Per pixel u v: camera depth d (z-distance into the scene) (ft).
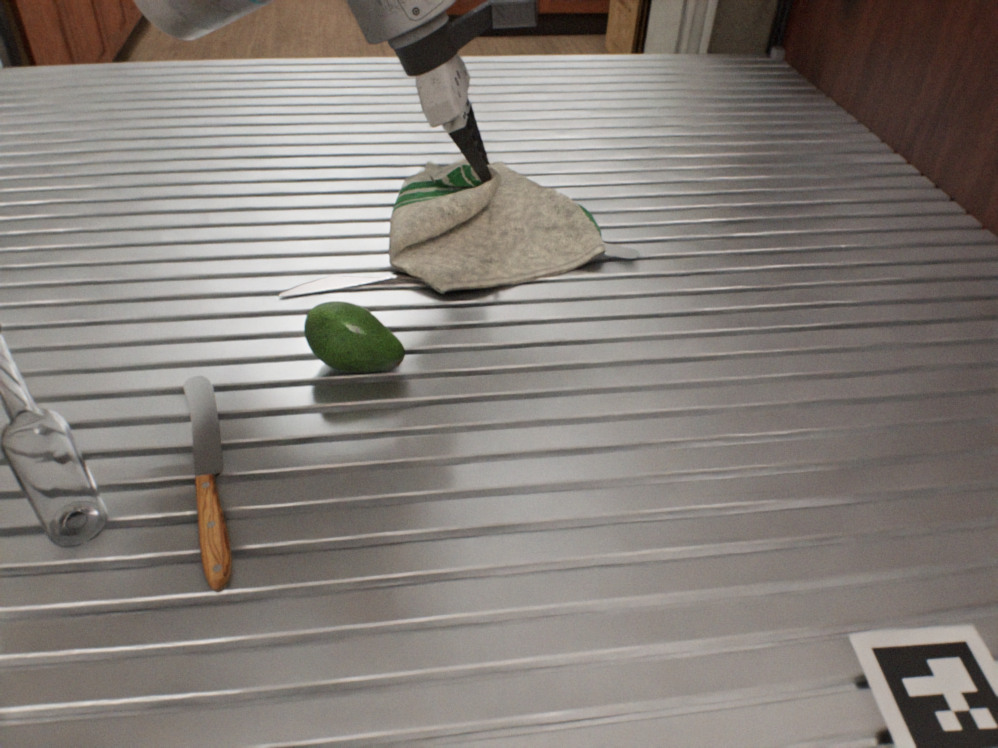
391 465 1.901
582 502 1.810
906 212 2.985
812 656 1.526
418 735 1.404
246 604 1.575
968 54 2.938
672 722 1.416
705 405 2.086
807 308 2.491
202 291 2.420
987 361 2.282
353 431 1.967
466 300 2.432
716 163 3.260
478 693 1.447
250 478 1.863
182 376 2.108
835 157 3.348
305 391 2.077
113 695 1.415
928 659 1.523
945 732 1.407
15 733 1.351
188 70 3.906
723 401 2.101
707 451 1.953
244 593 1.607
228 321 2.305
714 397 2.113
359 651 1.504
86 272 2.480
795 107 3.784
